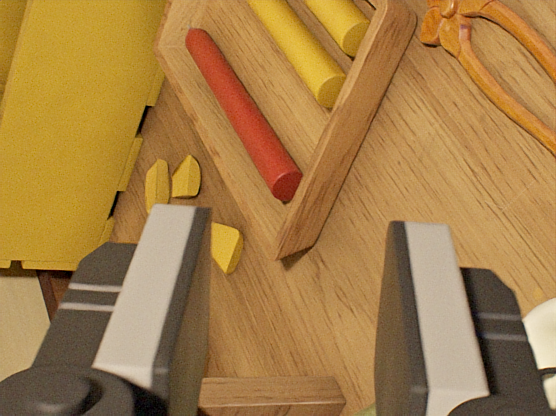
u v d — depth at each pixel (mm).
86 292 110
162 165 808
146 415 92
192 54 725
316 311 614
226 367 708
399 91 558
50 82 796
